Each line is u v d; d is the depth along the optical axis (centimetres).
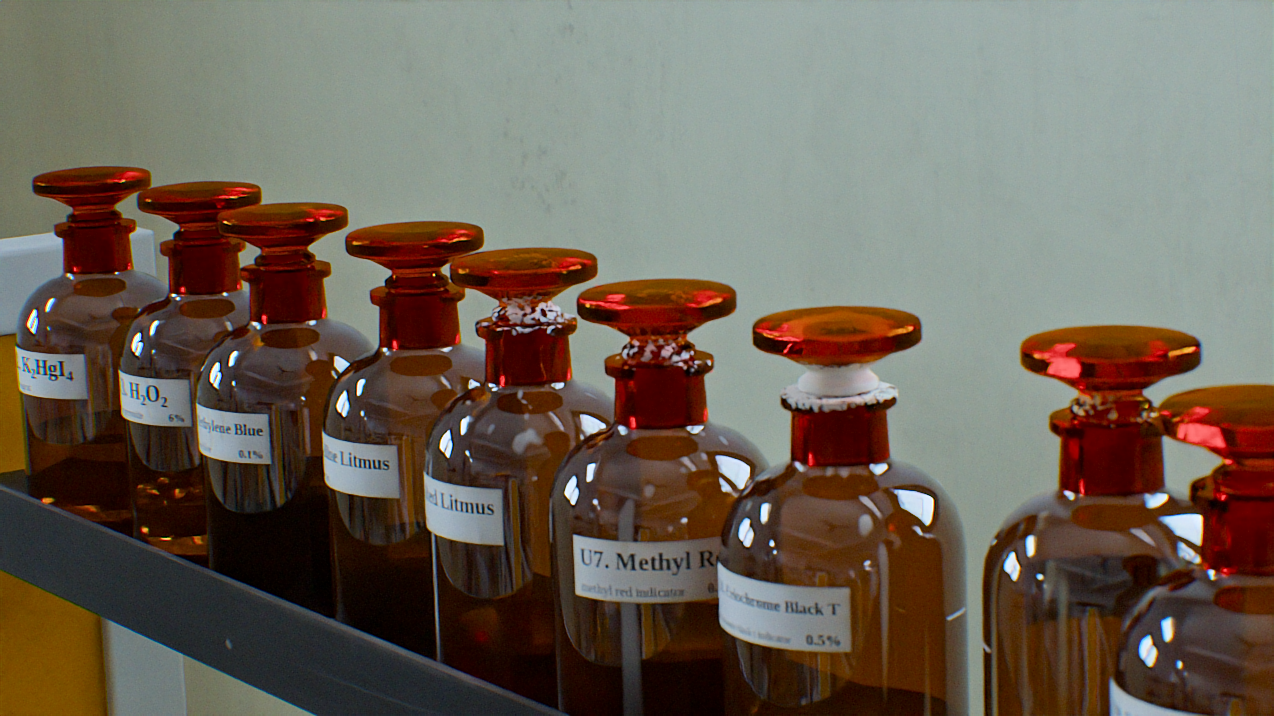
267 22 192.1
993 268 139.4
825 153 148.2
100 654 148.8
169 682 150.4
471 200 175.3
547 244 169.4
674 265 159.8
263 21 192.5
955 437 143.3
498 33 170.5
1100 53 131.8
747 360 155.8
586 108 164.4
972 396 141.9
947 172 141.1
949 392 143.2
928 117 141.7
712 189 156.2
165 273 208.8
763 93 151.6
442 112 176.5
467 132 174.6
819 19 147.2
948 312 142.5
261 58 193.4
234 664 110.4
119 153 212.1
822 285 149.9
